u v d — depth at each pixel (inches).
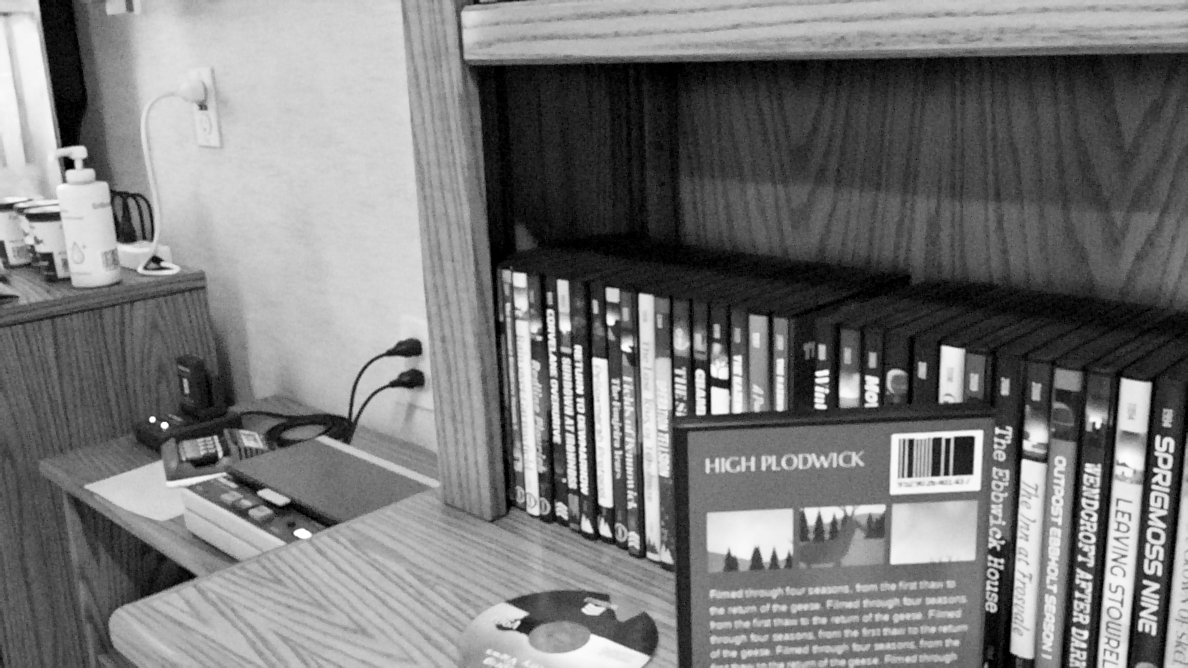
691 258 31.70
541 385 31.52
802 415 18.40
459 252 31.09
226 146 62.89
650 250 33.12
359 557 30.98
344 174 55.04
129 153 72.20
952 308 24.99
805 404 26.01
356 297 56.62
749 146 36.55
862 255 34.40
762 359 25.71
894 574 18.94
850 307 25.46
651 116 37.47
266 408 60.67
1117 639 21.15
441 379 32.99
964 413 18.24
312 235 58.37
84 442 58.97
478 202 30.68
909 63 31.98
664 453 28.58
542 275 30.78
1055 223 29.98
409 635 26.79
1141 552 20.55
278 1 55.96
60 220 59.95
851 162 33.99
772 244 36.73
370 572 30.07
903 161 32.76
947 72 31.23
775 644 19.22
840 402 24.54
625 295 28.42
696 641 19.17
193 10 62.29
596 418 30.34
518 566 30.06
